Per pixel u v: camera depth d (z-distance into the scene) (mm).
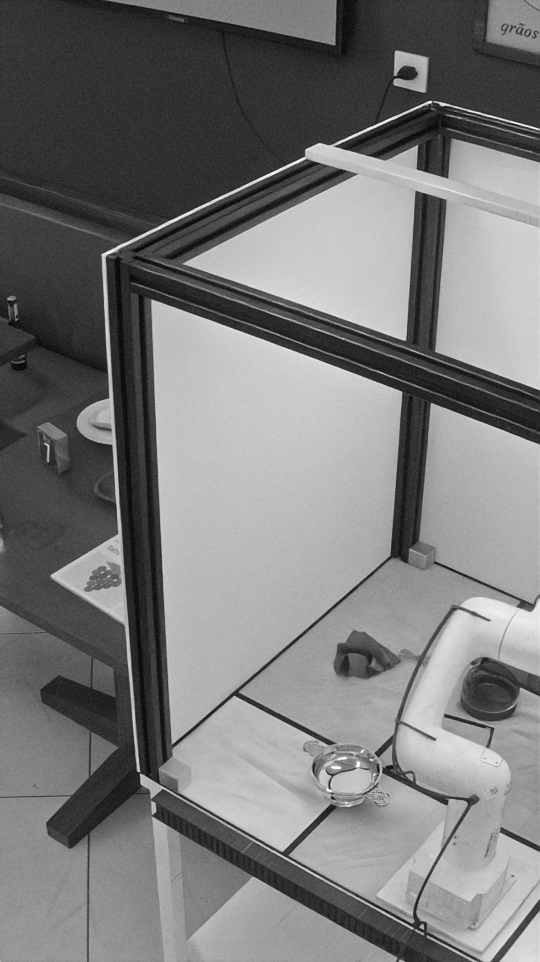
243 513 2182
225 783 2201
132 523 1916
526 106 2802
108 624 2554
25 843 3062
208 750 2262
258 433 2129
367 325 2282
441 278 2350
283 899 2670
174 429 1942
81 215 3746
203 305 1622
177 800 2173
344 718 2327
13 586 2639
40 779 3229
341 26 2896
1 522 2808
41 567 2689
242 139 3331
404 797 2179
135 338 1726
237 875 3003
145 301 1713
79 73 3560
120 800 3156
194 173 3484
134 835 3094
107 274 1691
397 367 1480
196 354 1917
